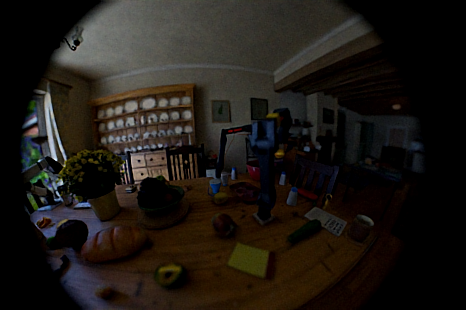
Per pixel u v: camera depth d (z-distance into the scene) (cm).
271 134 34.7
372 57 73.6
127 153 102.3
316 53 128.0
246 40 145.0
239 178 106.4
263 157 40.3
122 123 209.4
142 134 229.2
